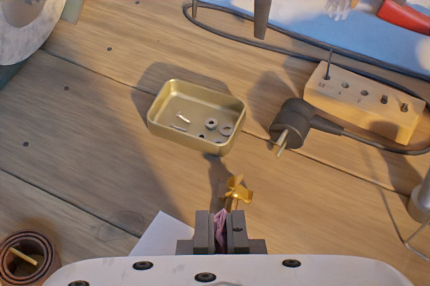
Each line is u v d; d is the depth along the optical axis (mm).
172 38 775
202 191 642
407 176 635
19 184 662
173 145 678
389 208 615
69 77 748
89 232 623
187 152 672
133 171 662
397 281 170
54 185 658
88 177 661
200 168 658
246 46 758
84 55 768
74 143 689
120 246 611
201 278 172
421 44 713
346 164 649
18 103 729
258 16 709
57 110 719
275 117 657
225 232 255
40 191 655
